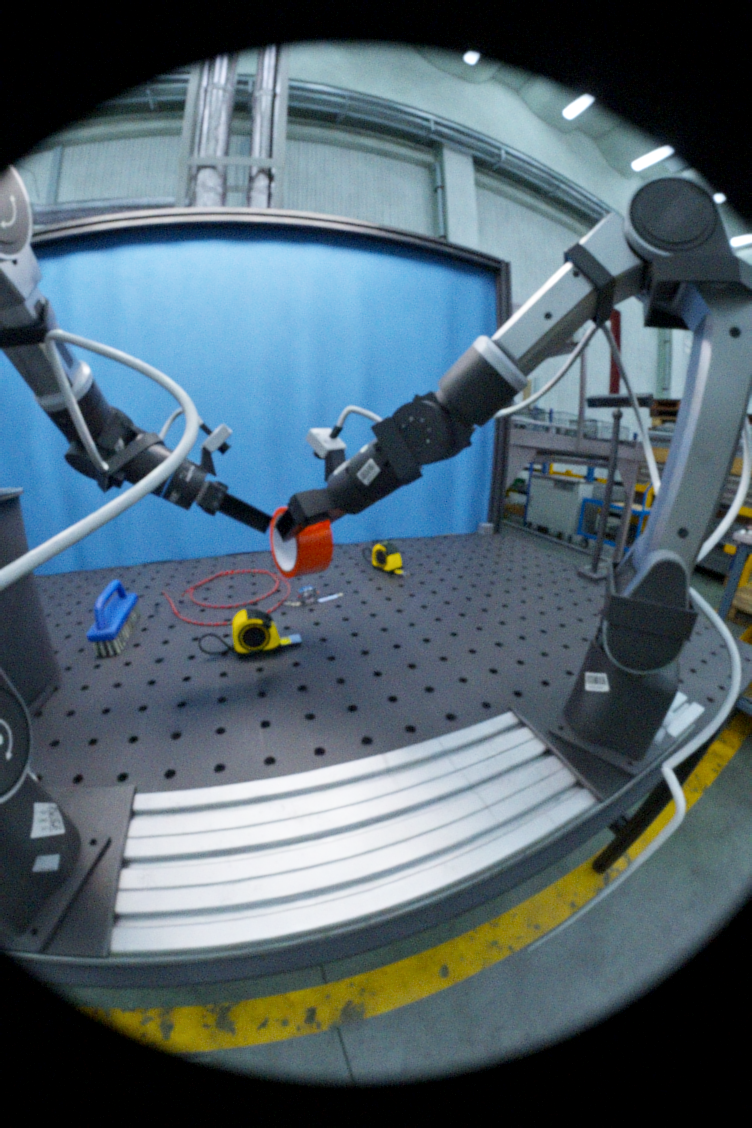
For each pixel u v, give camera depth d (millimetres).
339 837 199
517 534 4202
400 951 532
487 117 2619
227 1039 324
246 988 437
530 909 584
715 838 583
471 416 258
